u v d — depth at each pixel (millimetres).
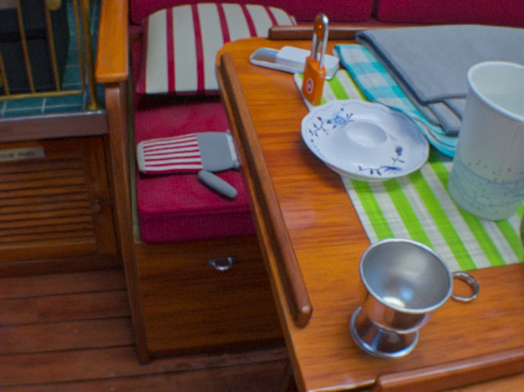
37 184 1071
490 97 390
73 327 1150
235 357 1132
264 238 364
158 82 936
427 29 564
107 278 1256
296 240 362
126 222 830
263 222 372
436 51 528
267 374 1107
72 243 1194
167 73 938
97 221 1164
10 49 915
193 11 1066
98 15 1272
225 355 1133
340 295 331
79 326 1153
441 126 454
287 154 429
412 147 432
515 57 546
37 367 1069
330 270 345
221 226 850
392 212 387
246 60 536
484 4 1336
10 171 1035
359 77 509
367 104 460
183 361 1115
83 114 931
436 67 502
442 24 1367
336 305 325
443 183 415
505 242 372
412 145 433
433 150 445
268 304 1034
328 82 511
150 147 864
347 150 415
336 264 349
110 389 1052
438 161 435
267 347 1155
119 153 762
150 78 938
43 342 1114
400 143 437
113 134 743
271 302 1032
